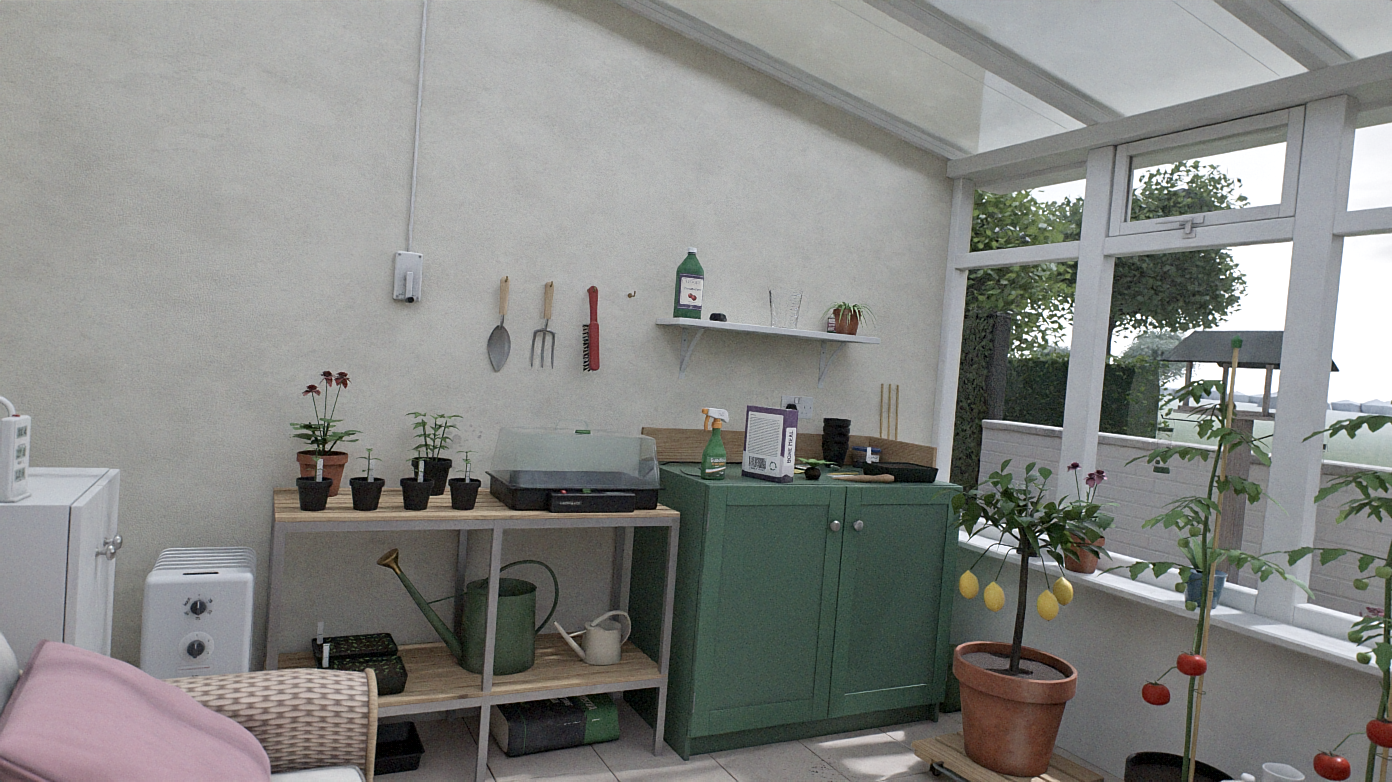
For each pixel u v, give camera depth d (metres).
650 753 2.687
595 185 2.949
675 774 2.563
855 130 3.411
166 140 2.389
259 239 2.506
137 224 2.372
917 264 3.594
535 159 2.851
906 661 2.998
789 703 2.784
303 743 1.576
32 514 1.531
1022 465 5.331
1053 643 3.020
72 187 2.301
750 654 2.710
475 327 2.800
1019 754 2.483
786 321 3.327
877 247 3.497
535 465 2.920
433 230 2.721
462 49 2.724
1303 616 2.353
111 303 2.357
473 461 2.826
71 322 2.320
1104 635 2.842
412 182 2.668
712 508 2.610
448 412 2.779
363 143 2.613
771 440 2.779
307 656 2.576
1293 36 2.247
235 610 2.112
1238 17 2.213
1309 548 1.960
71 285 2.315
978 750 2.548
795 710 2.797
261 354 2.528
